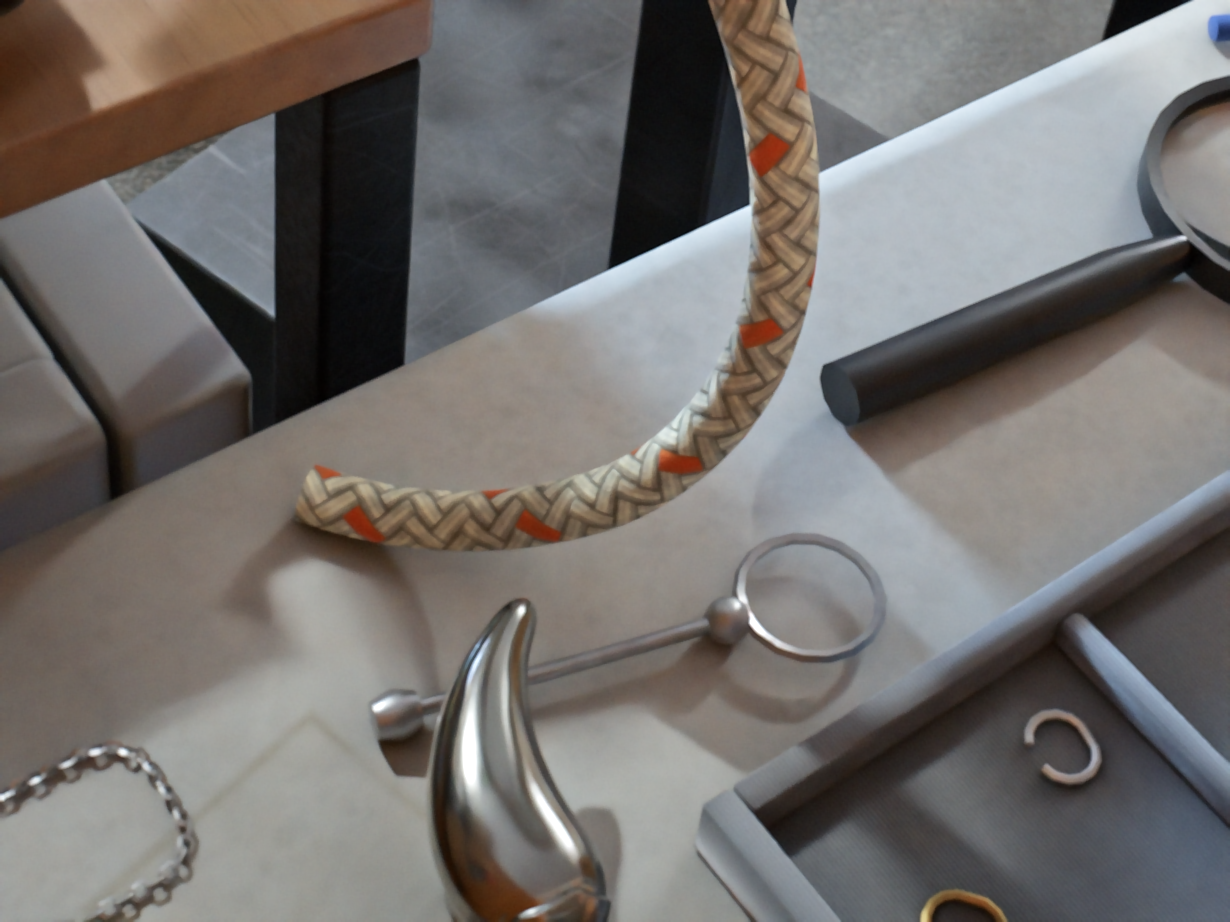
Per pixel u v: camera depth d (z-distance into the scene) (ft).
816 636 1.366
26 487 1.571
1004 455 1.476
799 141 1.131
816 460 1.456
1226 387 1.538
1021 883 1.252
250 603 1.337
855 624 1.375
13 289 1.701
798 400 1.488
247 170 3.457
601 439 1.448
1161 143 1.658
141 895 1.207
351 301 1.558
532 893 1.122
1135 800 1.296
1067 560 1.425
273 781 1.261
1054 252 1.606
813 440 1.467
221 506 1.380
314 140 1.462
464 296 3.336
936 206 1.623
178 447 1.644
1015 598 1.401
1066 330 1.536
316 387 1.602
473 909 1.125
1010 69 5.411
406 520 1.346
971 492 1.453
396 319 1.600
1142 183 1.643
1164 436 1.503
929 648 1.369
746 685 1.337
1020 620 1.343
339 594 1.348
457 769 1.165
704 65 2.177
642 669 1.336
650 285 1.541
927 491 1.449
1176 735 1.305
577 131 3.595
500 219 3.448
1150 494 1.468
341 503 1.355
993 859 1.260
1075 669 1.351
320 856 1.234
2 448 1.573
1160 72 1.749
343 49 1.408
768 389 1.218
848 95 5.286
